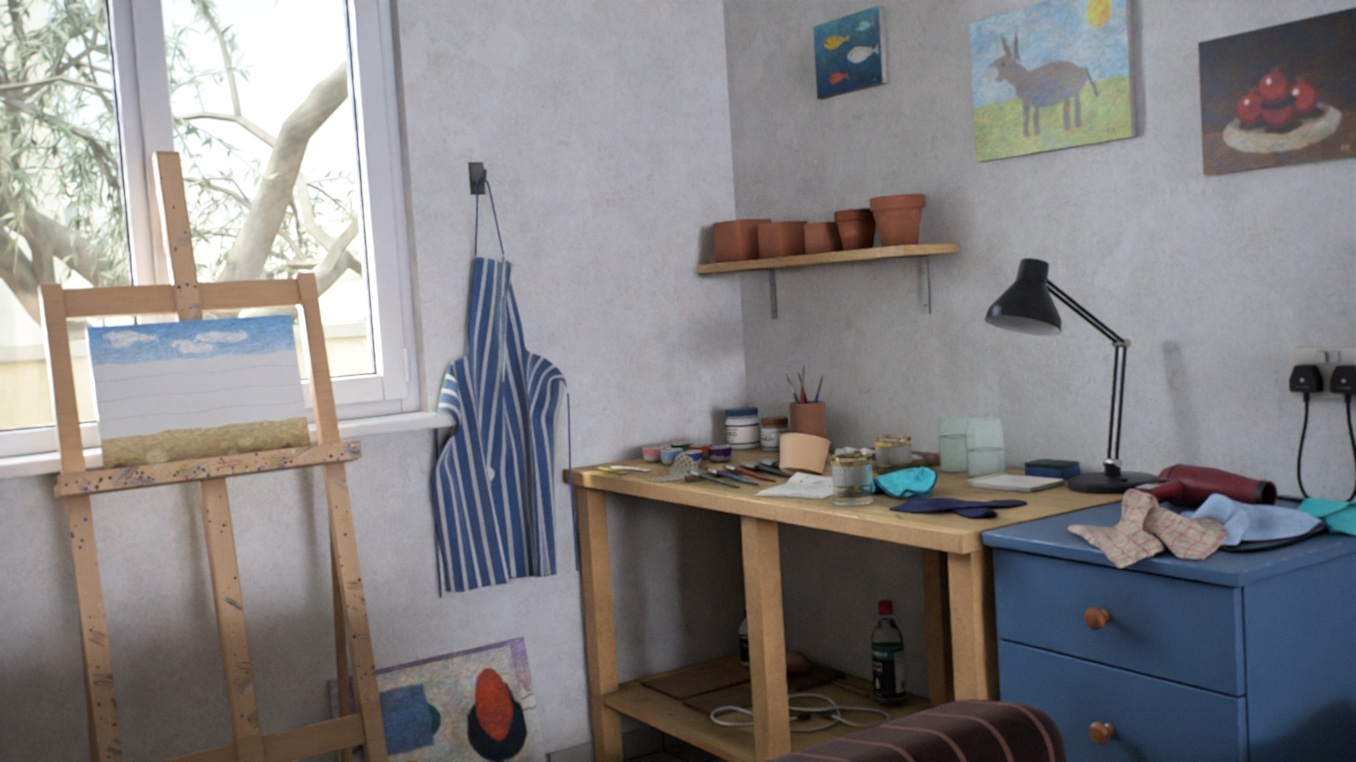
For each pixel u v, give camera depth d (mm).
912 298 3030
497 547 3098
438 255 3098
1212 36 2330
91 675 2396
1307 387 2188
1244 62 2262
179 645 2785
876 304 3136
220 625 2535
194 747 2806
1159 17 2416
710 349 3544
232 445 2593
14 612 2607
